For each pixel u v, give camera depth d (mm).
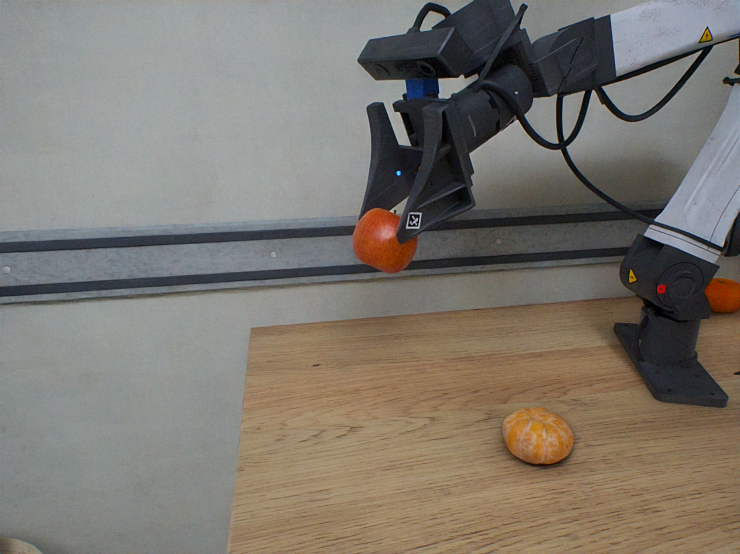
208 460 855
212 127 698
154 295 755
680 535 395
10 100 651
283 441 509
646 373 607
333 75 703
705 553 380
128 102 672
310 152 729
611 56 500
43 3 626
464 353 684
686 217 575
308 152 729
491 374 629
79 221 707
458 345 707
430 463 474
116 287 728
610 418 539
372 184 520
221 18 660
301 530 402
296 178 737
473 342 715
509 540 390
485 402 570
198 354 795
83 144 679
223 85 684
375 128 515
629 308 827
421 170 460
